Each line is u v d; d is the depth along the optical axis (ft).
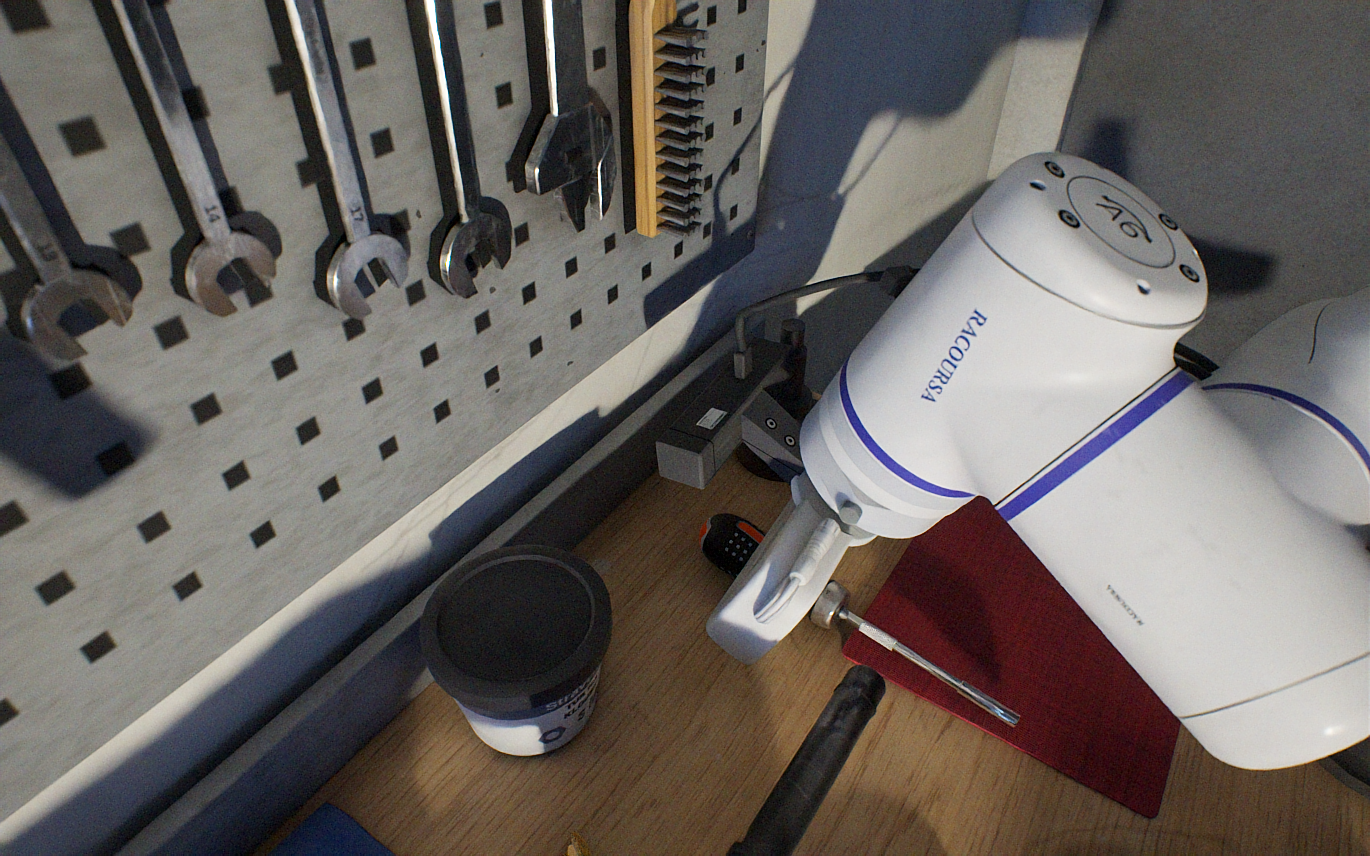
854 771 1.587
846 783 1.568
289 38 1.049
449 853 1.470
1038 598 1.893
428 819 1.516
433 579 1.773
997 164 4.349
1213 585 1.048
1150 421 1.098
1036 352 1.113
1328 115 3.396
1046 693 1.705
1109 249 1.060
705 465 1.540
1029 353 1.119
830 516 1.622
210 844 1.376
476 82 1.322
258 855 1.468
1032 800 1.542
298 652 1.522
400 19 1.170
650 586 1.934
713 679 1.743
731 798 1.547
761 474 2.208
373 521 1.490
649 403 2.142
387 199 1.264
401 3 1.162
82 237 0.939
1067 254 1.039
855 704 1.390
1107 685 1.719
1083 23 3.796
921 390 1.250
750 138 2.105
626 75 1.617
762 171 2.327
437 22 1.170
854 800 1.543
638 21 1.502
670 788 1.562
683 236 1.725
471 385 1.576
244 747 1.414
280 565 1.350
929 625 1.837
